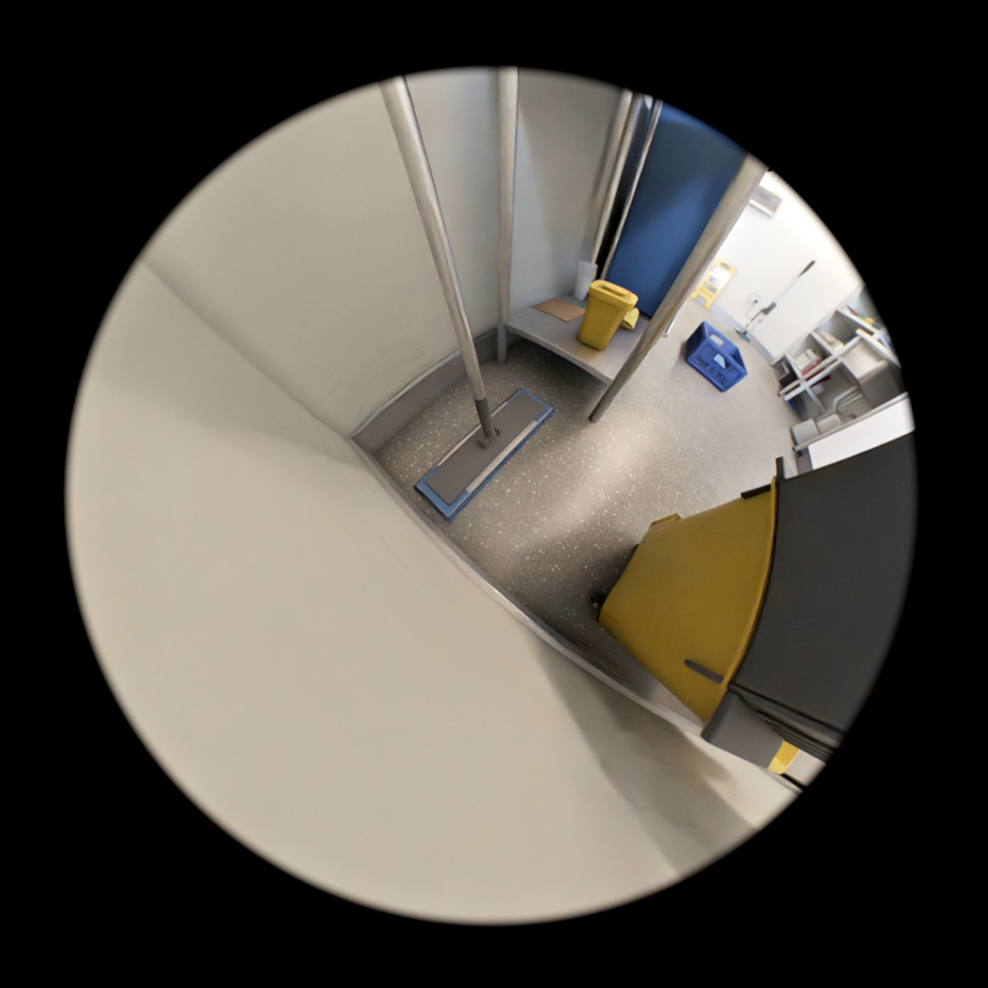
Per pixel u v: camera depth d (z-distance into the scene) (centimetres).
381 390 36.6
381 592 9.7
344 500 15.1
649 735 10.5
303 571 6.0
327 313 17.4
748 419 53.7
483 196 14.2
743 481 43.8
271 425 10.9
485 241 23.2
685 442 47.7
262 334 12.2
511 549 40.0
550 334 39.3
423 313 29.8
